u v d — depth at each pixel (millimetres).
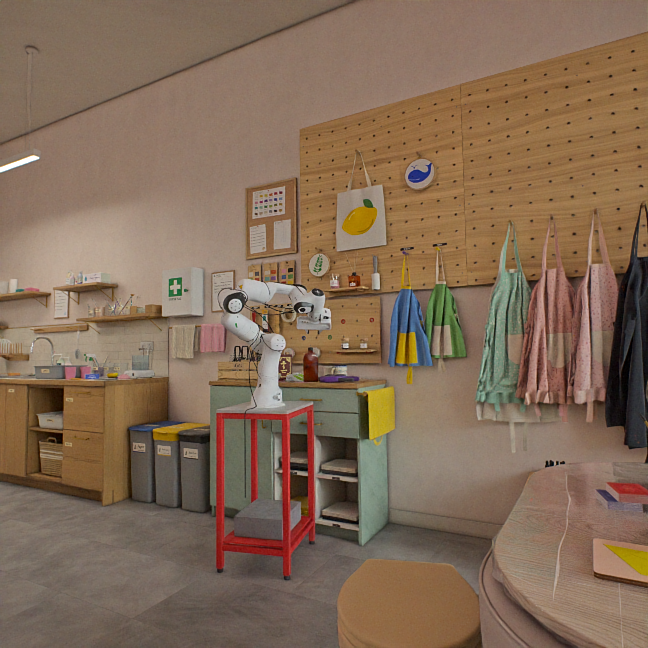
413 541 2687
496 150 2773
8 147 5365
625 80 2479
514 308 2631
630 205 2440
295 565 2401
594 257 2505
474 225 2811
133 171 4335
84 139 4706
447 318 2826
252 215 3637
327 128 3329
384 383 3027
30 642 1781
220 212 3810
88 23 3511
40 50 3811
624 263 2439
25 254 5093
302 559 2471
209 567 2393
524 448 2616
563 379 2493
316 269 3274
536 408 2564
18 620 1932
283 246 3485
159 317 4021
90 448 3499
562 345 2494
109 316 4087
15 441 3959
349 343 3161
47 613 1982
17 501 3551
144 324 4149
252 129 3698
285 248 3476
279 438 2989
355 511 2775
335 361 3204
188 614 1959
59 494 3718
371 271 3112
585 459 2509
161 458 3411
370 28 3251
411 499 2945
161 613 1969
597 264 2412
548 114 2649
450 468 2841
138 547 2658
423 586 1264
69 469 3603
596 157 2525
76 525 3022
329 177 3301
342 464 2822
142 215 4247
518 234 2691
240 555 2531
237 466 3043
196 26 3560
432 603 1179
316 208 3338
